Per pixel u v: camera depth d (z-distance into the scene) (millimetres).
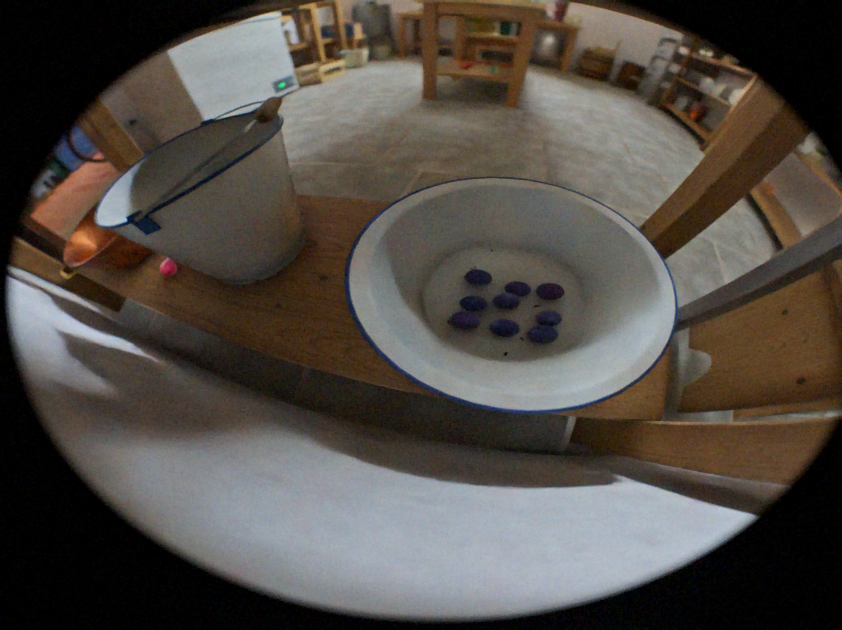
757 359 337
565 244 432
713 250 745
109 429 90
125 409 132
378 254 336
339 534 89
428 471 264
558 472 315
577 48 1848
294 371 543
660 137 1210
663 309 298
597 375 276
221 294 416
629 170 933
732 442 149
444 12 608
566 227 415
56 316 231
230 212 257
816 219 617
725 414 479
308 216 498
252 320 396
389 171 843
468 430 497
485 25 1007
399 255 372
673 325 283
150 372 283
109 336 348
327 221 491
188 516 57
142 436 109
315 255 454
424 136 969
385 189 798
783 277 259
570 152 959
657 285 319
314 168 861
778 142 147
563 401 246
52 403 67
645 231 467
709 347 496
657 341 276
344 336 391
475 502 178
